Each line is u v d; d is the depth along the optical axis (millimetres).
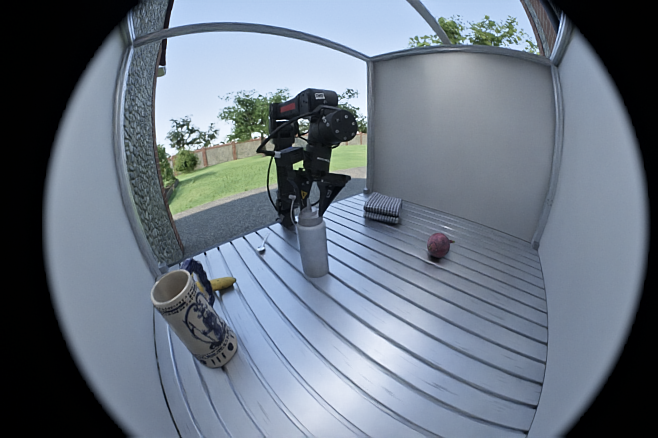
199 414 118
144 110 764
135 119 602
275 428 142
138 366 101
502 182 585
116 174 218
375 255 542
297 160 322
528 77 308
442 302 365
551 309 234
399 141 875
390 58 690
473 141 619
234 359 240
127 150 544
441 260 505
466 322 305
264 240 611
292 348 281
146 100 760
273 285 428
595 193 129
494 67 397
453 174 741
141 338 161
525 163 481
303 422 159
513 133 476
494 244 562
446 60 526
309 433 148
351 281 446
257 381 211
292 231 691
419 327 315
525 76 316
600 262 92
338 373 250
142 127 786
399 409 176
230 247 577
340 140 314
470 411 139
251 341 282
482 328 281
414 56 612
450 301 366
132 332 141
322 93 318
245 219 2727
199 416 115
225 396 170
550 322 211
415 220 754
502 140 524
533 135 411
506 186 577
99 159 121
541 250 445
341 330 321
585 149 154
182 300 172
